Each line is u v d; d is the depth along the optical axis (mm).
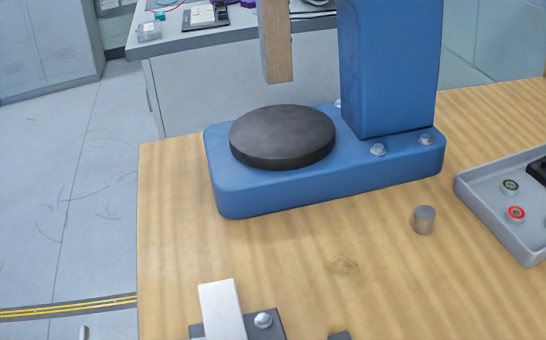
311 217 415
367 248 375
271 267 366
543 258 324
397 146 432
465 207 404
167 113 996
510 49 753
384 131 441
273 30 377
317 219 412
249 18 987
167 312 331
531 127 516
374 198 430
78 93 3005
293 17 949
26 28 2745
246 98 1022
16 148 2414
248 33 935
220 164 429
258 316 306
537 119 532
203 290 270
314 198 424
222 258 379
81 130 2513
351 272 354
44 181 2087
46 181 2085
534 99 581
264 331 301
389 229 391
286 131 444
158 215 433
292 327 313
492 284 321
